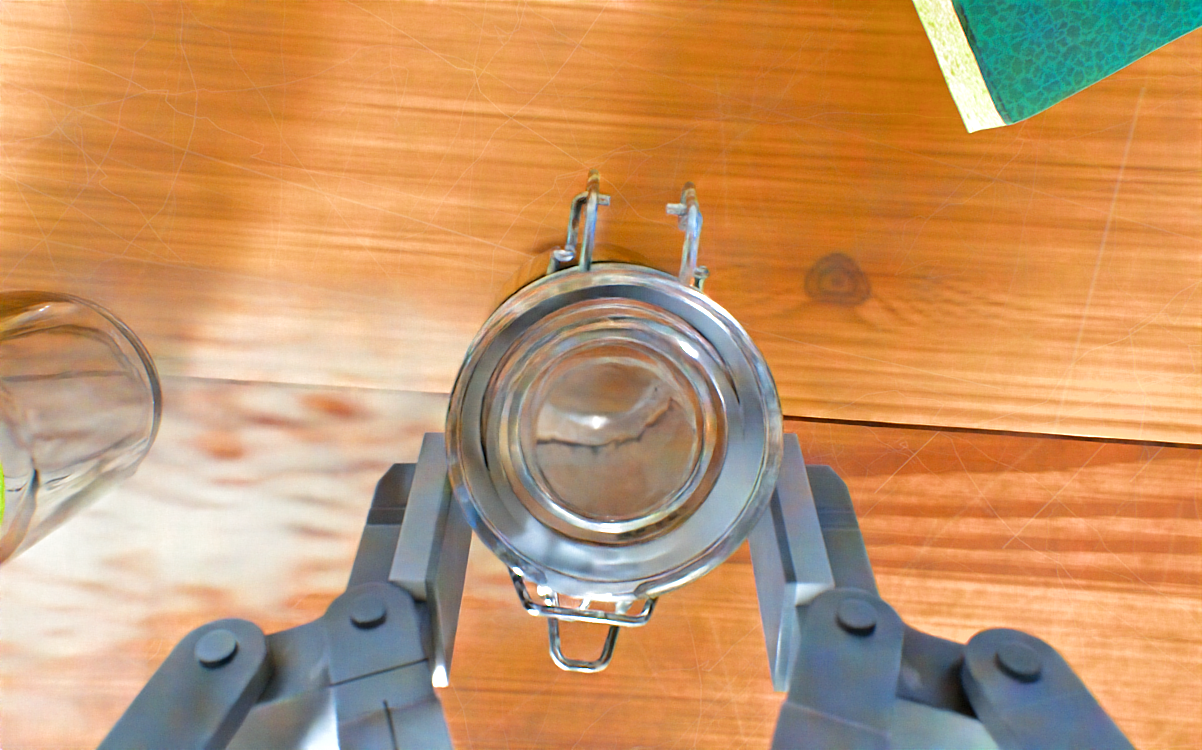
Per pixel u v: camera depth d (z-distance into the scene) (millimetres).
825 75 241
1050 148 244
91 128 240
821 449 255
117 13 236
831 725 122
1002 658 134
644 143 242
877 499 258
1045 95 219
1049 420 255
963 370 253
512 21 237
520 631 262
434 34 238
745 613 262
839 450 255
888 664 135
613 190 244
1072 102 243
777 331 250
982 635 139
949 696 137
